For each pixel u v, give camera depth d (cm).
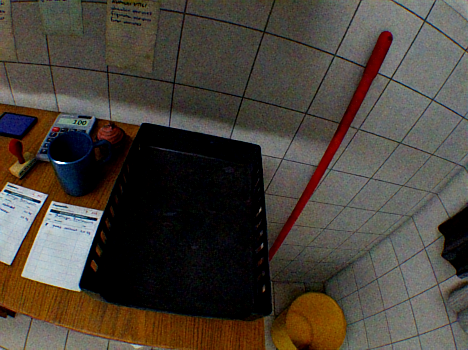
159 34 42.8
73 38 41.4
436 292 68.2
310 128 59.2
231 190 51.6
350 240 101.3
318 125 58.5
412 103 52.5
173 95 52.8
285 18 40.8
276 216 86.5
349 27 41.2
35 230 34.2
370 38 42.3
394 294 87.3
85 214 39.2
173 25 41.6
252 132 60.3
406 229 90.4
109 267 34.5
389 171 70.0
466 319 49.0
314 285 139.4
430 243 76.9
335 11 39.2
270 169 69.5
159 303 33.2
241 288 38.2
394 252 94.0
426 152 63.9
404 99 51.9
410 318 75.3
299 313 124.5
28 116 48.8
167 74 49.0
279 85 51.1
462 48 40.5
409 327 74.1
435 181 73.5
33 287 28.4
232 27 42.3
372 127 58.3
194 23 41.5
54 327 86.6
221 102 54.3
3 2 32.2
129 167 45.0
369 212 85.8
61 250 33.7
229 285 38.0
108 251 36.1
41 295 28.2
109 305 31.0
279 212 84.7
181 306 33.8
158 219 42.7
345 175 71.3
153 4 38.3
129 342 28.6
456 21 36.5
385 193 77.8
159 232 41.1
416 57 44.0
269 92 52.4
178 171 51.3
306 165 68.3
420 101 51.9
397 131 58.9
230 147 54.4
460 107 51.8
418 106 52.9
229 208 48.4
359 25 40.7
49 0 34.7
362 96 47.9
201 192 49.2
